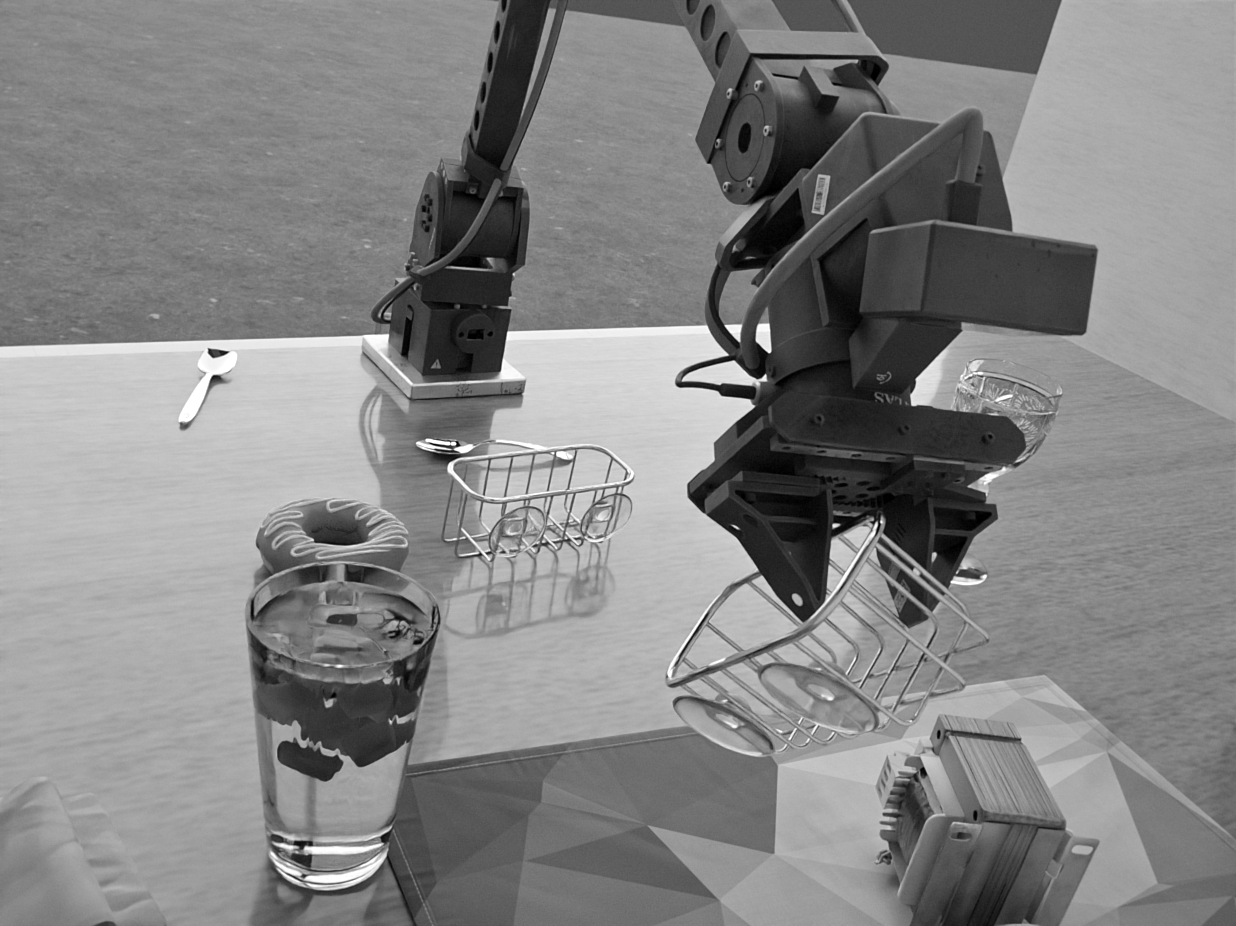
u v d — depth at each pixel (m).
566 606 0.900
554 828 0.690
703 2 0.654
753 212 0.558
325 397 1.138
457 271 1.154
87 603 0.797
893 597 0.532
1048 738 0.860
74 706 0.709
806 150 0.557
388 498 0.992
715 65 0.639
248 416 1.074
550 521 1.008
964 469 0.501
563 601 0.905
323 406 1.120
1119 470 1.350
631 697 0.816
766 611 0.946
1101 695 0.929
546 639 0.857
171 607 0.810
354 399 1.146
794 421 0.479
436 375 1.189
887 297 0.445
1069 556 1.133
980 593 1.037
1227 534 1.248
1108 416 1.504
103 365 1.110
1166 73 2.139
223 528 0.907
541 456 1.113
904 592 0.499
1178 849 0.778
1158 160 2.164
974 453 0.500
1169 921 0.717
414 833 0.667
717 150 0.602
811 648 0.911
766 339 1.521
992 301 0.429
